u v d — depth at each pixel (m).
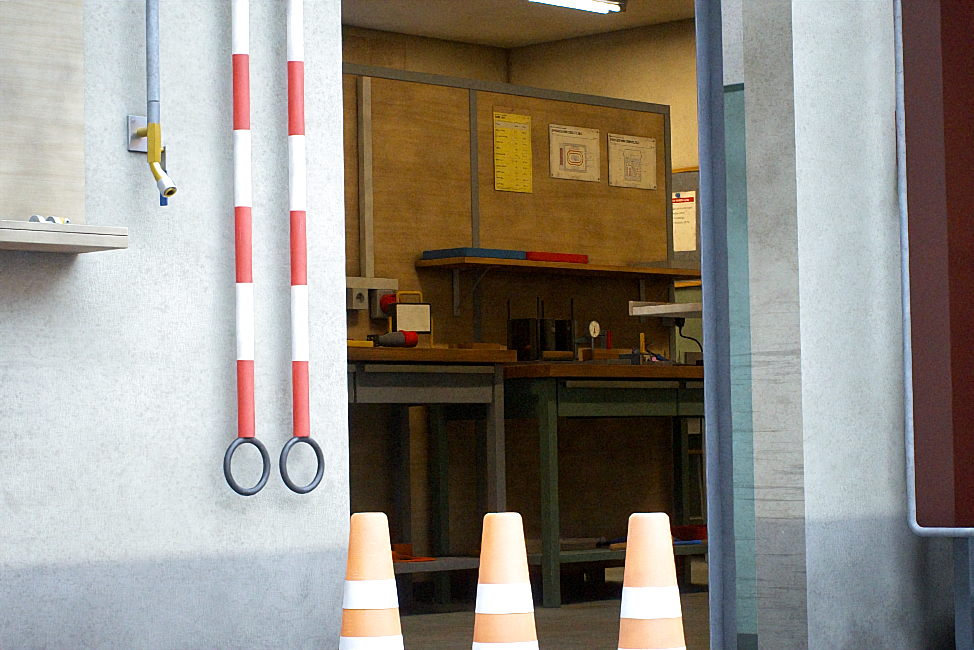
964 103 5.736
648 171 10.261
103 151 4.256
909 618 5.928
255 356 4.483
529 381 8.904
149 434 4.300
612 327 10.059
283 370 4.530
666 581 3.811
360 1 12.073
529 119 9.752
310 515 4.561
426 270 9.307
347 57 12.732
